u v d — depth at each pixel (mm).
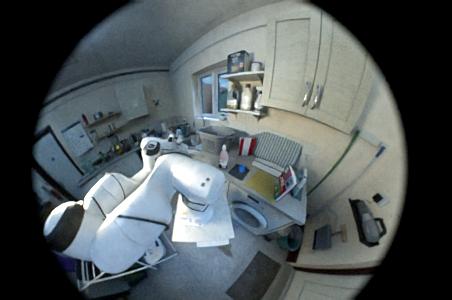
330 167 444
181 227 384
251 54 409
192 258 734
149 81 1030
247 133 946
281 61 224
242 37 316
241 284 480
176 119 1986
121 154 997
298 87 260
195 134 1456
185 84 1138
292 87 282
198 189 169
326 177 459
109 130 901
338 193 418
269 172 654
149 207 116
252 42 319
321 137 431
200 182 170
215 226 398
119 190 169
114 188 154
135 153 1187
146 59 596
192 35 397
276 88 344
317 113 257
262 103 451
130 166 1175
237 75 489
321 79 149
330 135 365
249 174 663
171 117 1856
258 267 615
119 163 988
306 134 521
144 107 1106
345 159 313
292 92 298
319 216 605
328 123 234
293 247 615
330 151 407
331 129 341
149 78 991
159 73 1059
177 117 1906
